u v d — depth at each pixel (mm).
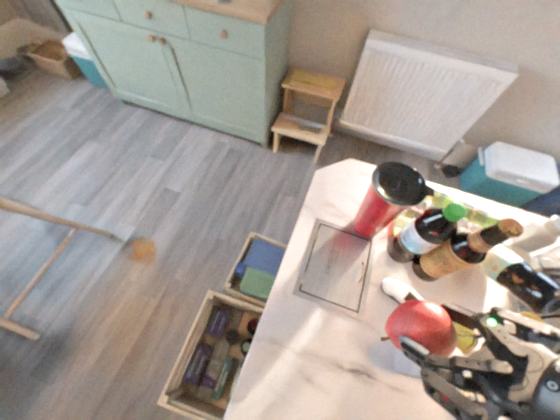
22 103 1989
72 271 1391
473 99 1405
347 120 1799
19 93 2041
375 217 495
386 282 518
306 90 1561
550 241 541
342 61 1598
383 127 1752
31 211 1086
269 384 438
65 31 2062
